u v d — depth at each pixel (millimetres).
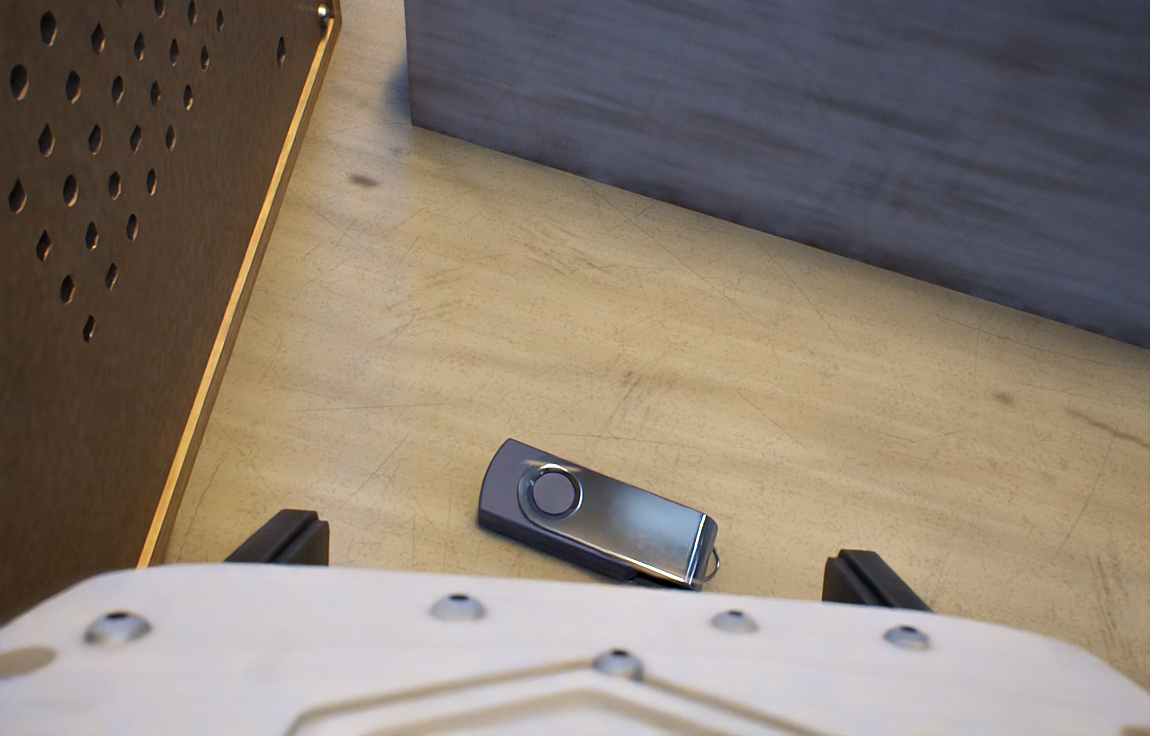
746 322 269
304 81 286
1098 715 74
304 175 280
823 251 283
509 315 263
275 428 241
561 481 230
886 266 281
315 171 281
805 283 277
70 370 174
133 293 194
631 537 224
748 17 231
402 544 230
